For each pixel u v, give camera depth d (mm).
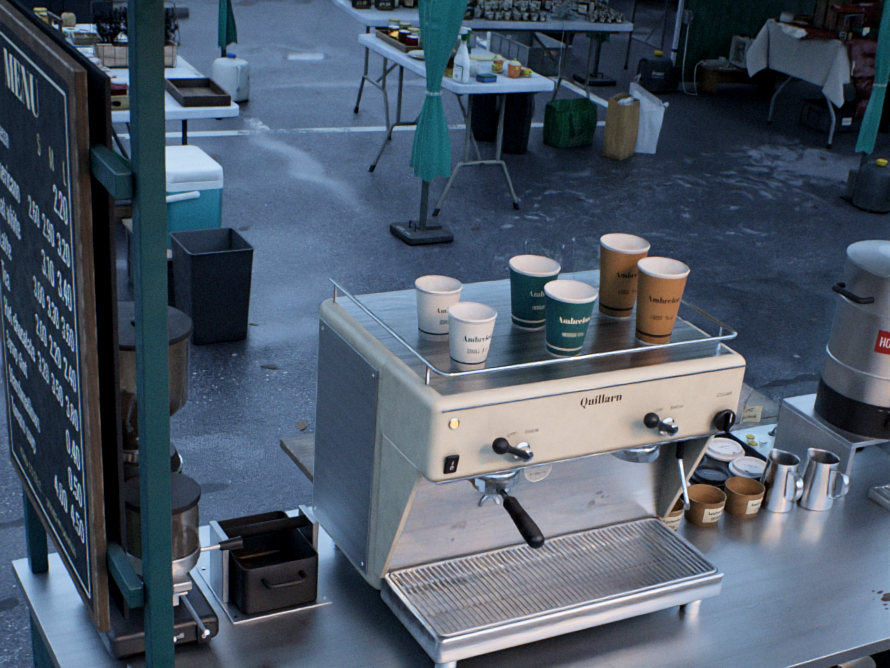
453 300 2336
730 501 2977
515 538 2600
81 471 1849
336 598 2568
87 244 1662
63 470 1950
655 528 2709
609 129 8839
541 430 2285
